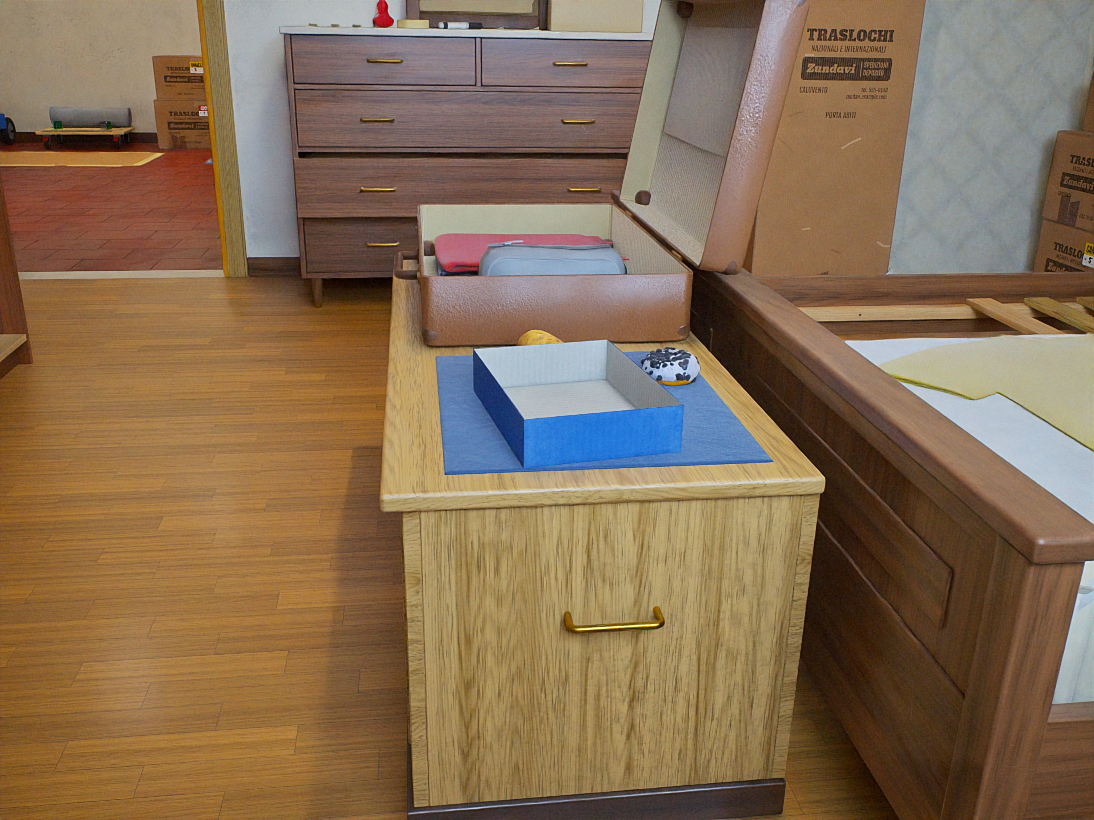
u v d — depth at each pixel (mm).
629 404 1247
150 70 7599
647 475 1062
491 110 3198
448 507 1021
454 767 1152
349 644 1555
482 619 1087
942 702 945
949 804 918
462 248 1874
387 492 1012
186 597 1673
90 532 1878
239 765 1298
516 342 1468
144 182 5901
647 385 1192
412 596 1065
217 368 2776
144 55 7557
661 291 1469
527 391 1285
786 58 1374
